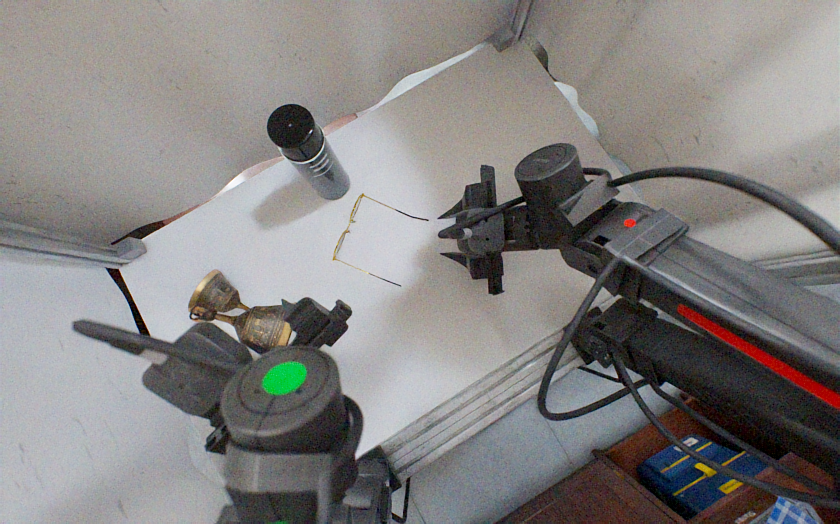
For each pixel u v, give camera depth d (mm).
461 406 541
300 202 616
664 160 544
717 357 325
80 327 180
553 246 381
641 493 997
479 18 595
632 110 534
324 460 169
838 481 242
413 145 630
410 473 523
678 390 1326
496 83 647
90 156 425
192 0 339
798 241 425
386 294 592
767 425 278
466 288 592
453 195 616
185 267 601
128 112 410
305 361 202
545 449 1299
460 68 652
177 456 532
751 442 1088
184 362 214
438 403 566
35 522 338
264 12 395
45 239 476
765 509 811
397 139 632
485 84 647
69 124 378
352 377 573
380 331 583
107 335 185
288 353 207
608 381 1332
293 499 175
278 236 608
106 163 446
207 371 218
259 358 203
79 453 401
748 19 353
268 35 421
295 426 165
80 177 445
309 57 483
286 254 603
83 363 469
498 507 1271
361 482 410
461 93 644
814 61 334
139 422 489
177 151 497
